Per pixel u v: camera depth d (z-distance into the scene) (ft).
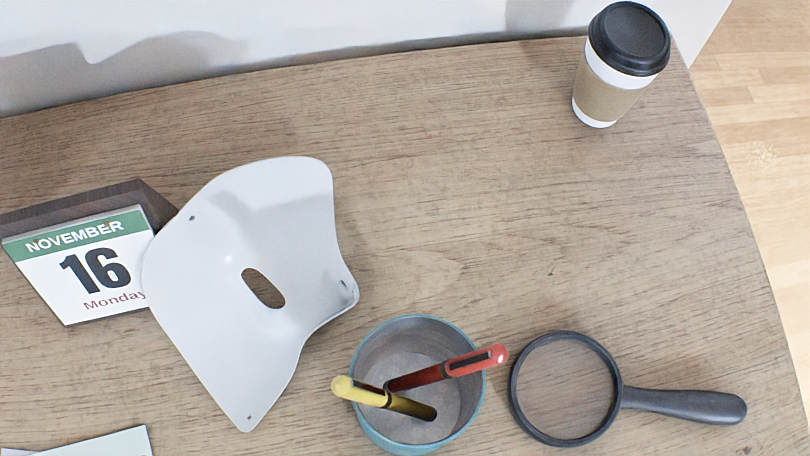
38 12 1.470
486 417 1.463
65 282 1.350
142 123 1.734
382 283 1.581
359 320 1.543
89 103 1.757
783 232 5.866
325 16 1.740
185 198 1.650
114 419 1.422
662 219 1.676
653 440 1.448
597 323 1.559
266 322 1.490
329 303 1.533
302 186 1.434
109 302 1.444
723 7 1.944
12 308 1.512
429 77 1.821
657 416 1.471
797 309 5.553
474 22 1.871
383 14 1.775
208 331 1.479
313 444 1.426
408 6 1.760
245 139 1.723
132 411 1.433
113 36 1.629
